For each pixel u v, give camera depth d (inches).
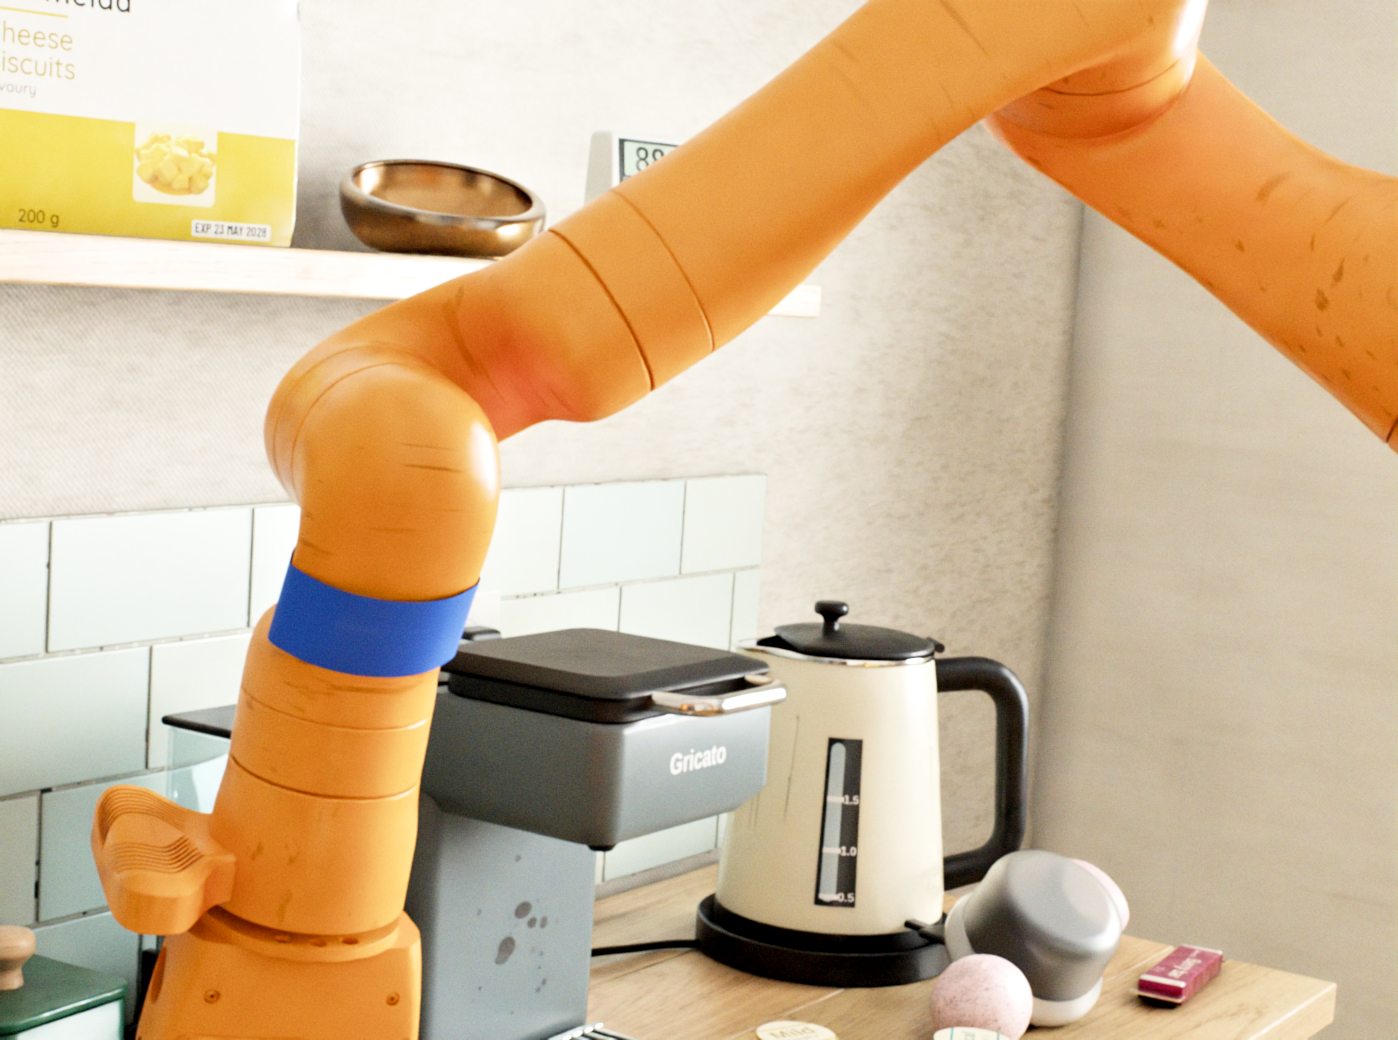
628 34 63.61
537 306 31.41
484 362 32.86
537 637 46.43
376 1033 33.68
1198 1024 58.18
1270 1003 60.36
